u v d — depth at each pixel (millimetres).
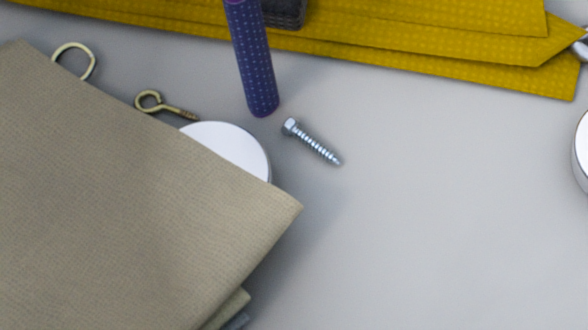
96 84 686
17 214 644
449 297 652
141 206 642
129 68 690
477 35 697
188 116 678
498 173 677
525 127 688
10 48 681
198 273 622
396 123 685
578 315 651
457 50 693
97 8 697
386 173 675
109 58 692
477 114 689
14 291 630
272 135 680
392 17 696
